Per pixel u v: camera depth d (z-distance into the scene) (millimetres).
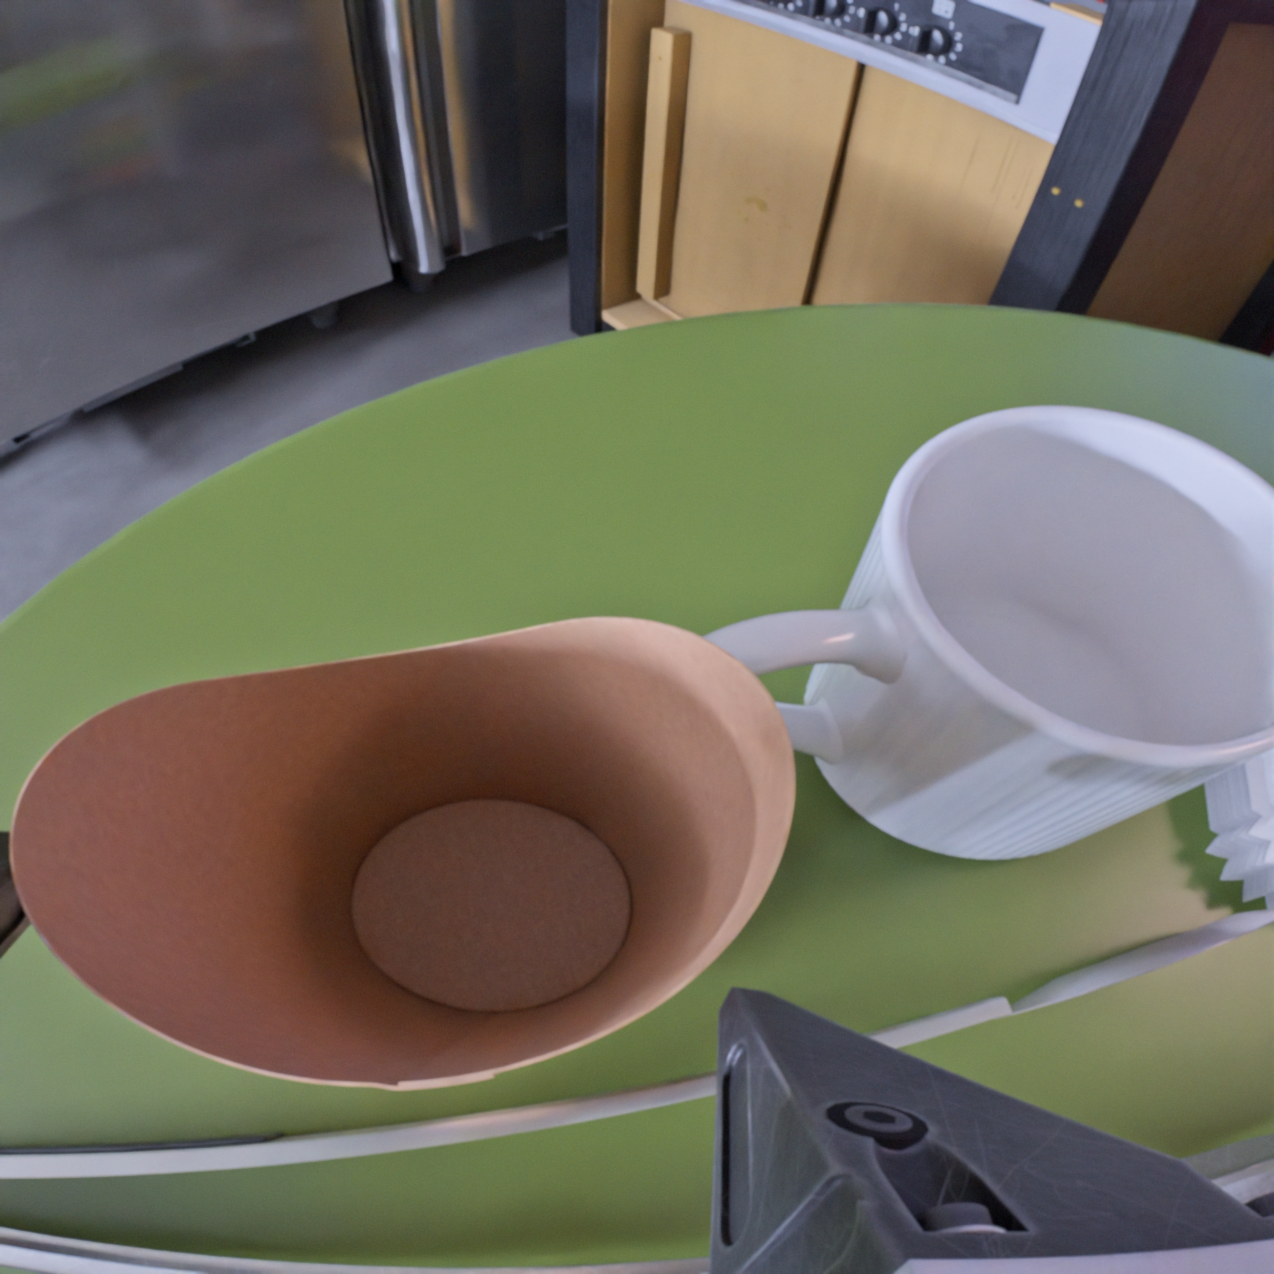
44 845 95
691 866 140
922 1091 79
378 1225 163
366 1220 163
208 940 122
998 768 152
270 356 1276
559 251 1418
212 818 142
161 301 975
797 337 301
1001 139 666
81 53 630
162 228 885
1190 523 180
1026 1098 182
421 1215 165
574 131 954
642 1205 168
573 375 287
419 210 1060
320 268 1072
